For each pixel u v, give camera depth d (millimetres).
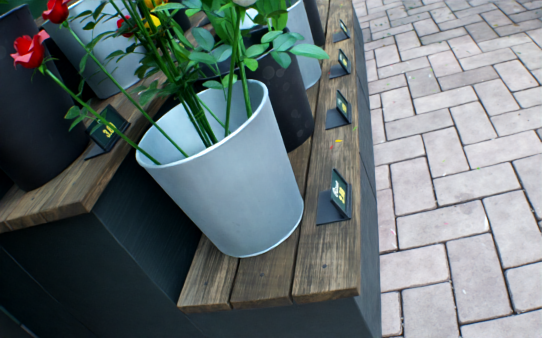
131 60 832
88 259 615
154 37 516
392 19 2000
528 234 757
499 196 868
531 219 782
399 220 943
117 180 600
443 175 999
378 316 728
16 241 625
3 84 506
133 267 606
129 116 684
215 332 700
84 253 606
